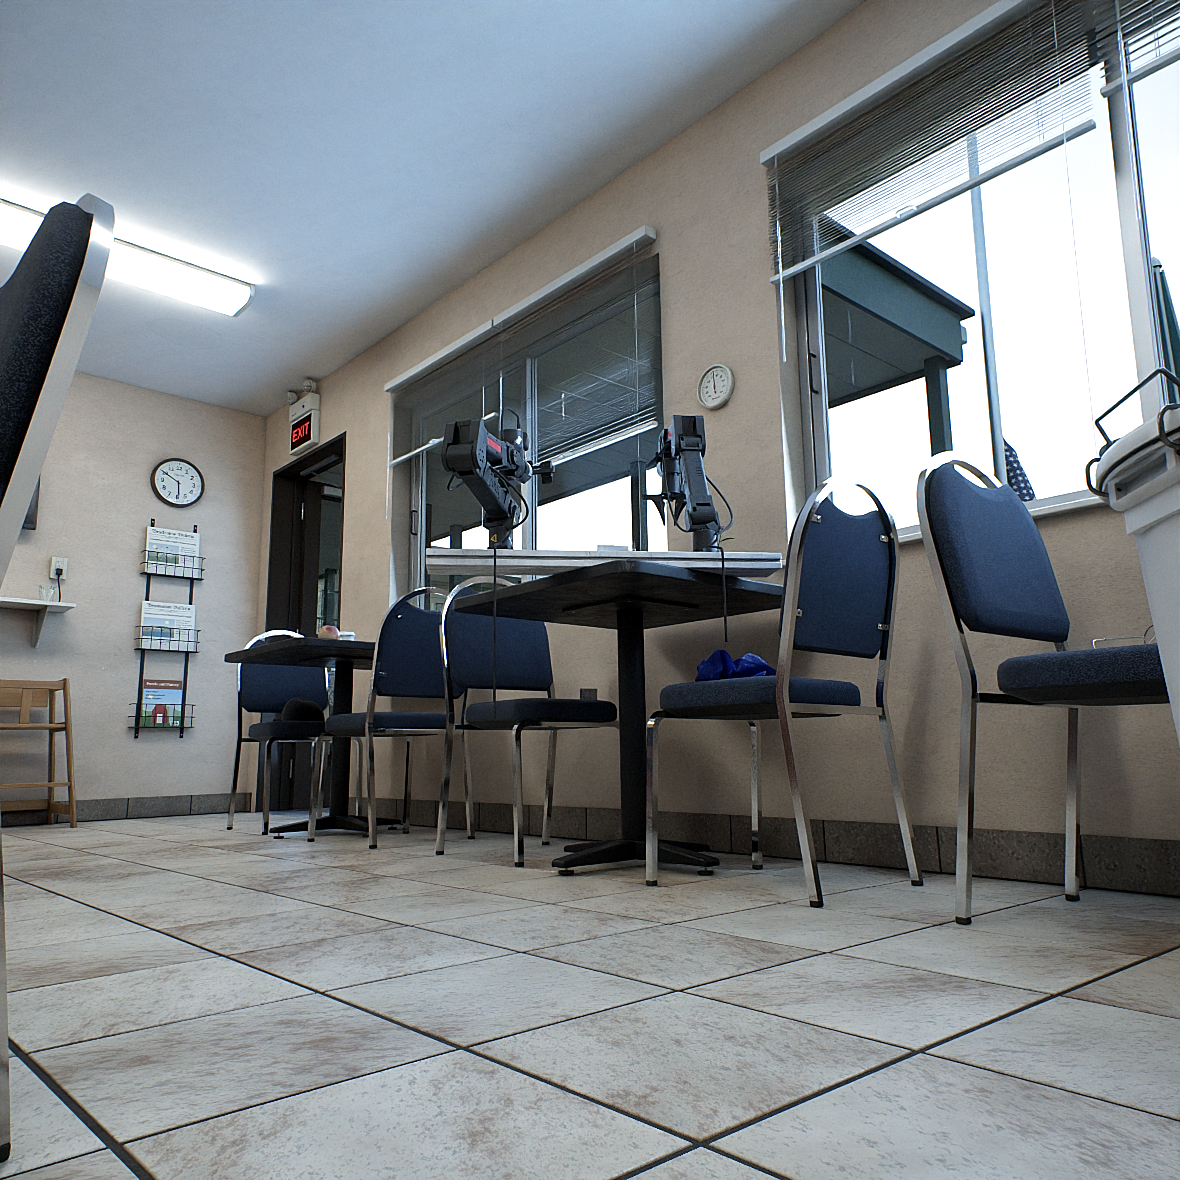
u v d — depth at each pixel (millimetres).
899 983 1227
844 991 1187
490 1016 1093
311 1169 702
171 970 1376
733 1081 868
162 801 5272
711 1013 1091
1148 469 752
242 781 5589
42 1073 947
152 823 4722
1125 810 2029
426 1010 1124
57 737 4983
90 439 5304
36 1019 1139
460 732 3510
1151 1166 699
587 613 2679
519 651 3140
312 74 3046
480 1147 732
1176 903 1872
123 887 2310
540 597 2453
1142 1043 984
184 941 1604
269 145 3387
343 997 1194
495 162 3487
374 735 3445
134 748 5222
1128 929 1600
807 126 2822
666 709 2204
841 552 2082
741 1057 935
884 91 2648
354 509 4950
